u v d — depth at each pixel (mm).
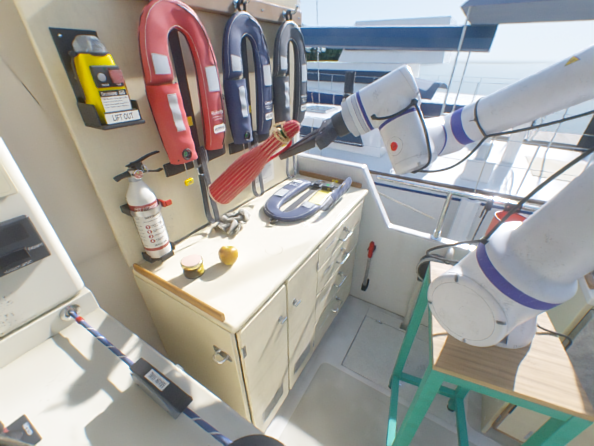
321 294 1325
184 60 891
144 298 1002
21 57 635
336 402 1376
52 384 544
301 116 1434
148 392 509
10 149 662
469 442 1237
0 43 602
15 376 557
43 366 576
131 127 810
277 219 1195
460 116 619
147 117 842
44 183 736
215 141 988
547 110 504
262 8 1053
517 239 467
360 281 1900
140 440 466
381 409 1351
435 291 592
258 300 819
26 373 563
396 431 1271
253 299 821
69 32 631
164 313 962
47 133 712
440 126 639
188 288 857
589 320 794
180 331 961
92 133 730
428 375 692
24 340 597
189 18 781
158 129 816
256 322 831
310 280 1136
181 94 860
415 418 798
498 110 552
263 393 1044
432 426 1290
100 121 683
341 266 1497
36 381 549
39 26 591
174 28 766
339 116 684
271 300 877
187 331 922
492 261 486
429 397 729
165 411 505
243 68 1043
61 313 641
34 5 576
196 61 844
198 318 819
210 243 1067
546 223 421
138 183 805
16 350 589
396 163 637
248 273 920
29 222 537
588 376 865
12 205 519
